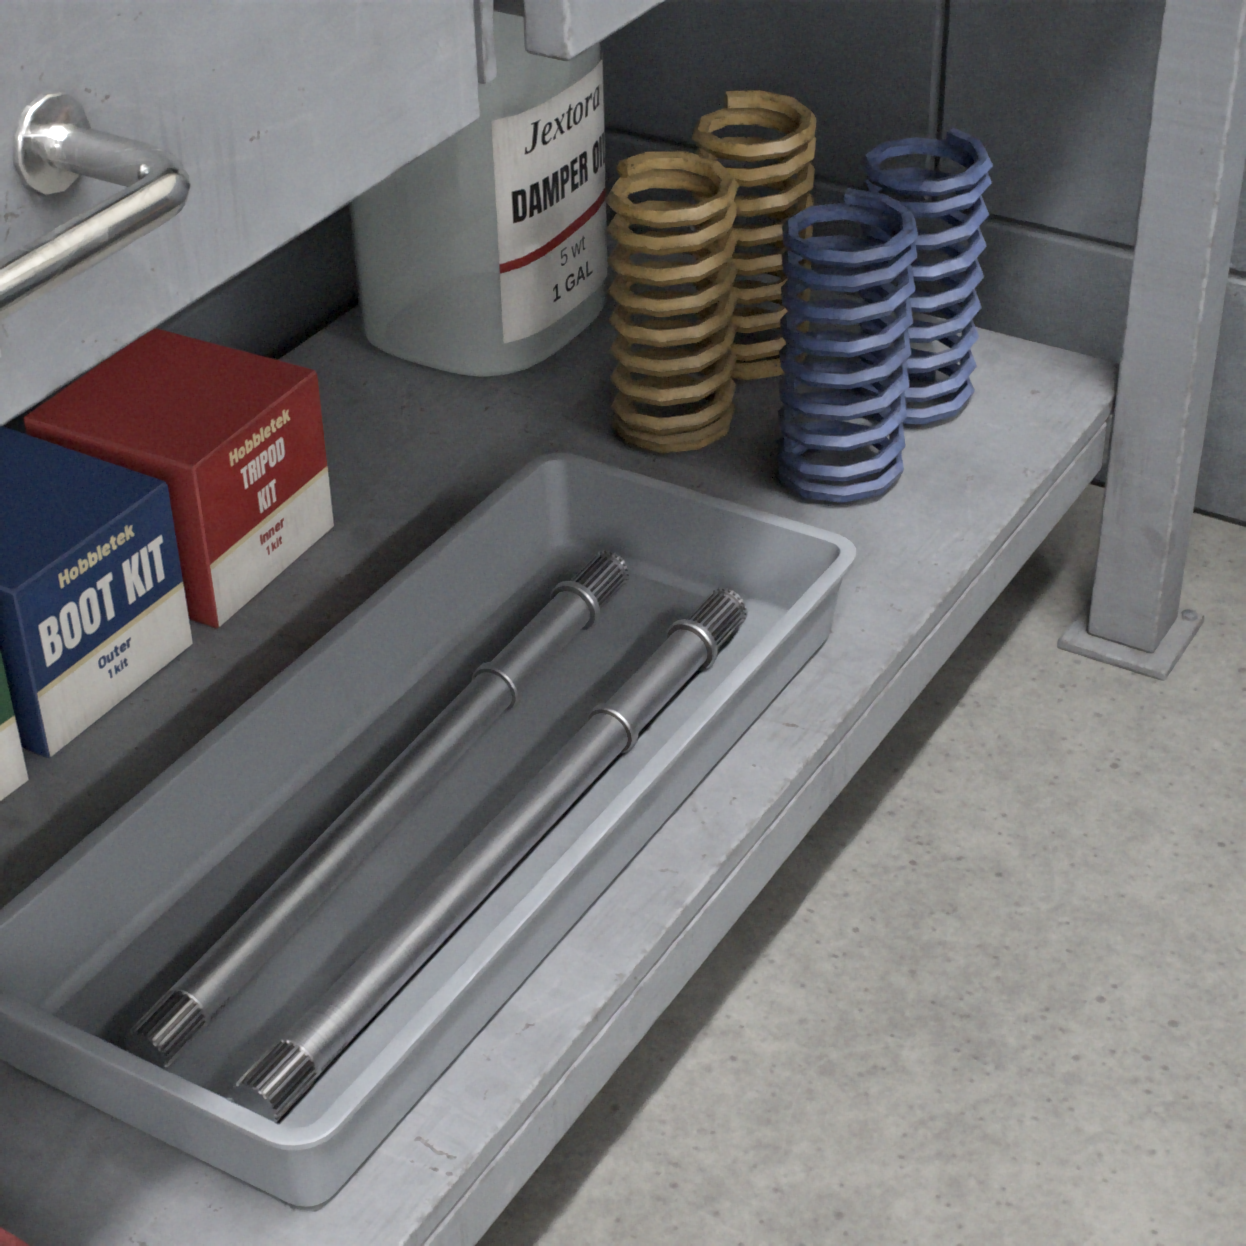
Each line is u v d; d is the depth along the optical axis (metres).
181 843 1.145
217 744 1.154
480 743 1.238
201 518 1.290
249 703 1.178
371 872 1.156
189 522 1.295
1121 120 1.641
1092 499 1.797
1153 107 1.407
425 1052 1.016
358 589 1.364
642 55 1.826
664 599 1.343
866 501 1.432
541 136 1.482
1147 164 1.428
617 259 1.421
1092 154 1.667
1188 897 1.429
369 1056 1.055
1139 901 1.427
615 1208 1.240
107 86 0.497
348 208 1.777
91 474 1.265
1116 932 1.405
